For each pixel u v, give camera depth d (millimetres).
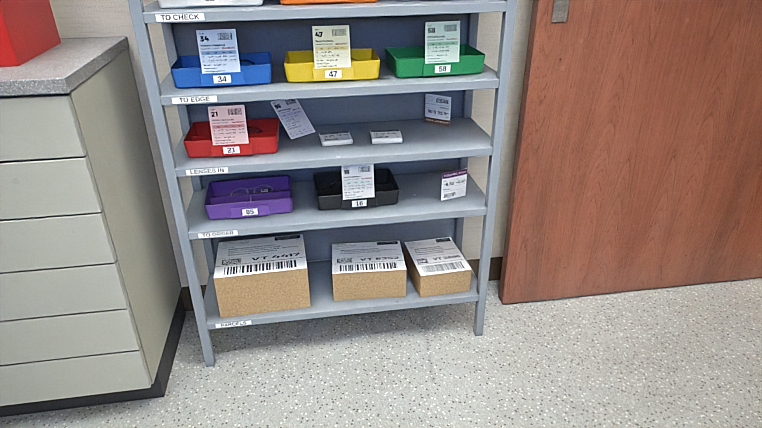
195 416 1445
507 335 1717
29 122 1049
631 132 1612
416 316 1806
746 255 1912
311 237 1781
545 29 1428
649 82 1545
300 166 1359
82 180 1117
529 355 1635
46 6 1273
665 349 1653
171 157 1296
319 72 1311
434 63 1341
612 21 1446
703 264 1901
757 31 1523
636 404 1464
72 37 1408
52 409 1466
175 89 1283
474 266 1944
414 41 1537
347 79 1327
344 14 1207
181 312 1770
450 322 1776
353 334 1729
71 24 1394
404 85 1303
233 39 1258
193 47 1455
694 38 1504
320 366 1604
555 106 1535
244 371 1590
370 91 1297
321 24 1478
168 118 1540
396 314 1817
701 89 1581
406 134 1517
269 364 1614
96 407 1477
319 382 1547
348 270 1591
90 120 1137
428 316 1805
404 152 1394
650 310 1822
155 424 1423
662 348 1657
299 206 1524
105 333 1298
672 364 1597
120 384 1375
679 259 1874
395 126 1581
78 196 1132
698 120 1628
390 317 1803
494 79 1334
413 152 1394
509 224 1718
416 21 1512
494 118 1387
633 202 1732
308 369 1594
